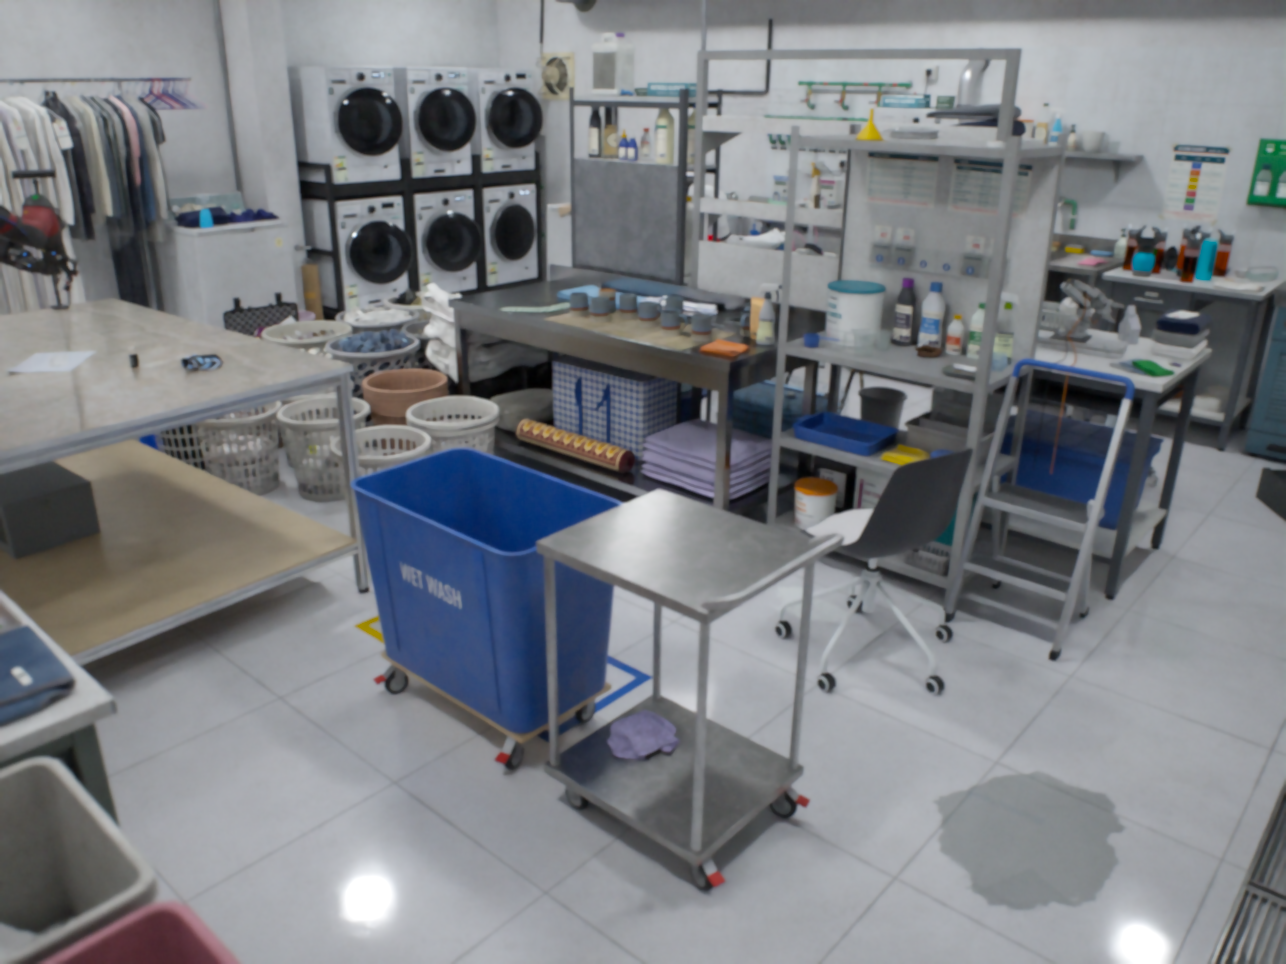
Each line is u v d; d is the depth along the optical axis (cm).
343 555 369.7
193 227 652.4
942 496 307.8
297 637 351.6
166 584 337.9
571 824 264.4
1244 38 531.9
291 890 240.8
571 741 298.0
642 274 494.2
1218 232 566.1
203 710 309.7
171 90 704.6
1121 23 570.0
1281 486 459.5
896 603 379.6
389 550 291.3
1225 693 323.6
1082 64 589.4
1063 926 232.3
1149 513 414.4
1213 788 278.9
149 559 355.4
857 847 257.1
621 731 270.5
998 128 361.3
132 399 311.6
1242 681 330.2
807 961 223.0
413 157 790.6
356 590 384.8
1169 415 556.7
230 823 262.4
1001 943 227.7
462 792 275.8
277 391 331.2
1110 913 235.9
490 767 286.1
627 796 253.4
